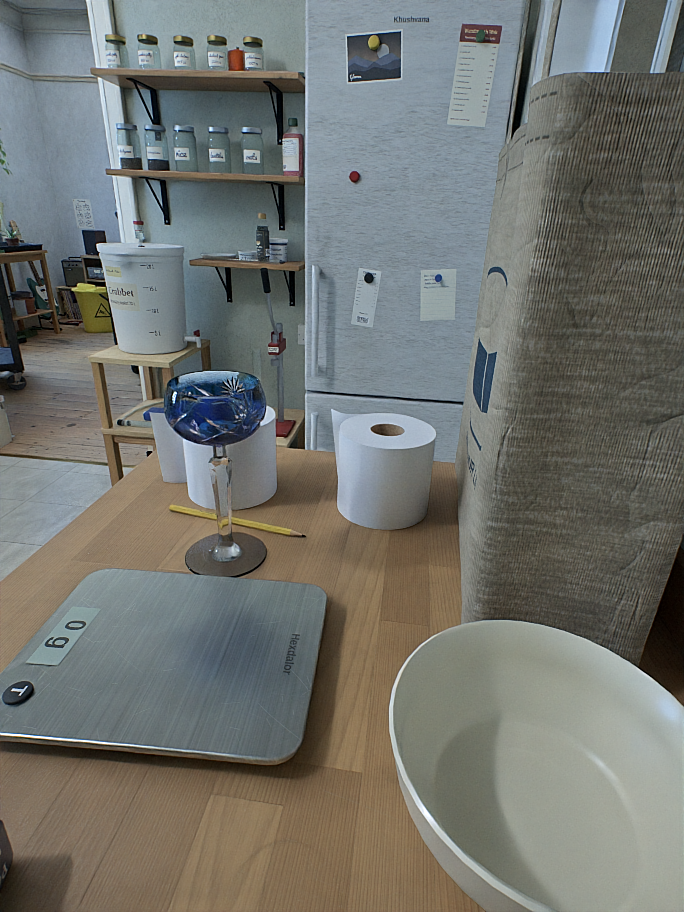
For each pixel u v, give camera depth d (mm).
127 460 2816
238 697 362
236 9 1901
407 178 1488
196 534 572
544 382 317
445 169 1467
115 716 346
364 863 290
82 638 406
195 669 382
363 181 1506
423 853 295
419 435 589
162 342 2091
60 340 5225
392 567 530
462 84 1385
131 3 1938
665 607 471
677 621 450
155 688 366
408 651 429
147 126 1963
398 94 1412
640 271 288
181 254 2070
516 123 1697
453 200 1495
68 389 3859
